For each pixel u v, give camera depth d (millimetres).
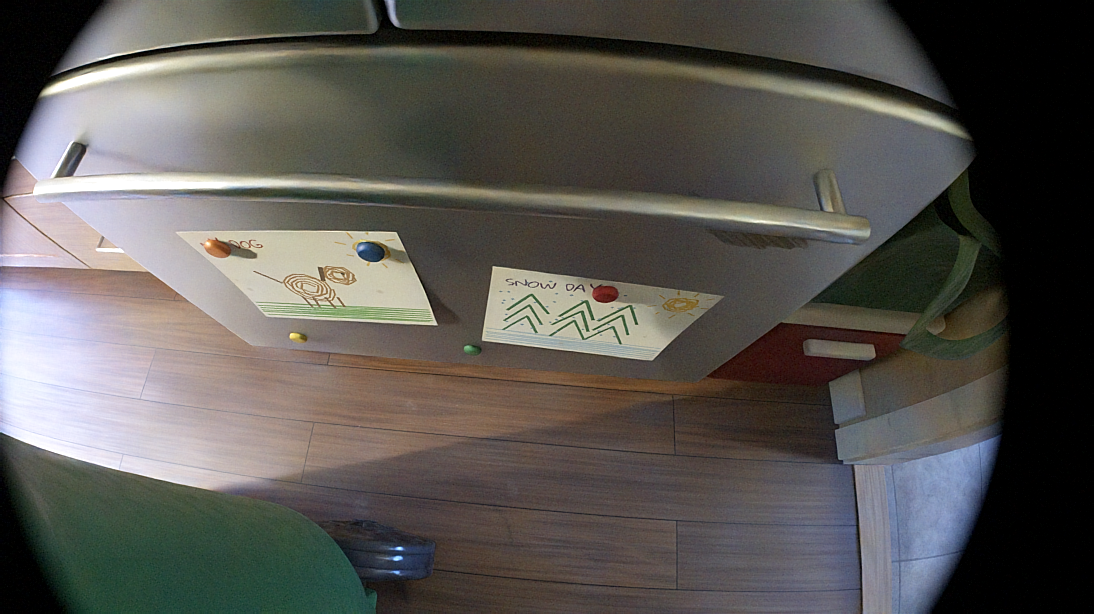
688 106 287
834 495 851
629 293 538
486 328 668
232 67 285
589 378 955
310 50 277
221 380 969
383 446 911
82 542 180
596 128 315
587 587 807
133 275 1078
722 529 837
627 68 269
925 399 675
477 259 499
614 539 837
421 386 956
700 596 793
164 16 244
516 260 493
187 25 252
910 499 837
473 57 273
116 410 945
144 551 223
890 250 490
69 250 883
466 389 952
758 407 924
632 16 235
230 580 288
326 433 922
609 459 893
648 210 305
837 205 305
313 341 824
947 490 837
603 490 871
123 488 269
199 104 316
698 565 814
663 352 710
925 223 402
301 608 374
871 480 854
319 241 492
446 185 312
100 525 203
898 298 604
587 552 830
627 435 909
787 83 262
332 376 968
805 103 269
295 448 911
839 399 896
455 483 881
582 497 867
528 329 660
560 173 361
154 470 895
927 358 679
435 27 255
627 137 319
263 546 371
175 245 526
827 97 263
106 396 958
